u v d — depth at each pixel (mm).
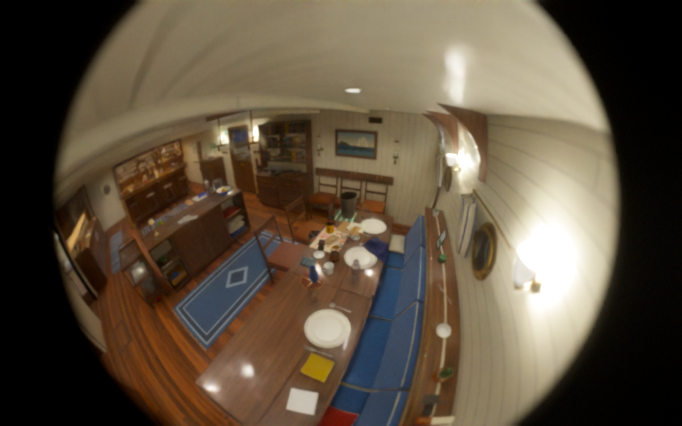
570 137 138
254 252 2790
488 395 200
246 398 510
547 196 300
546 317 174
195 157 5535
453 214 1706
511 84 192
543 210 325
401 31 164
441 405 365
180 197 4689
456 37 131
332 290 1388
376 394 689
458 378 483
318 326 1081
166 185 3876
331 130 3273
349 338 999
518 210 513
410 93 729
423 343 764
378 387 743
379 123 2882
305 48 252
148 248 1350
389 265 2020
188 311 1547
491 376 273
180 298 1687
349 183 3623
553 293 186
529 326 240
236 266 2462
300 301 1279
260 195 4105
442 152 2331
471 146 1150
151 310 1284
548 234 285
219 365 669
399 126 2784
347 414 591
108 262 1521
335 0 103
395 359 855
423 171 2954
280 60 305
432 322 883
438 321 880
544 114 221
